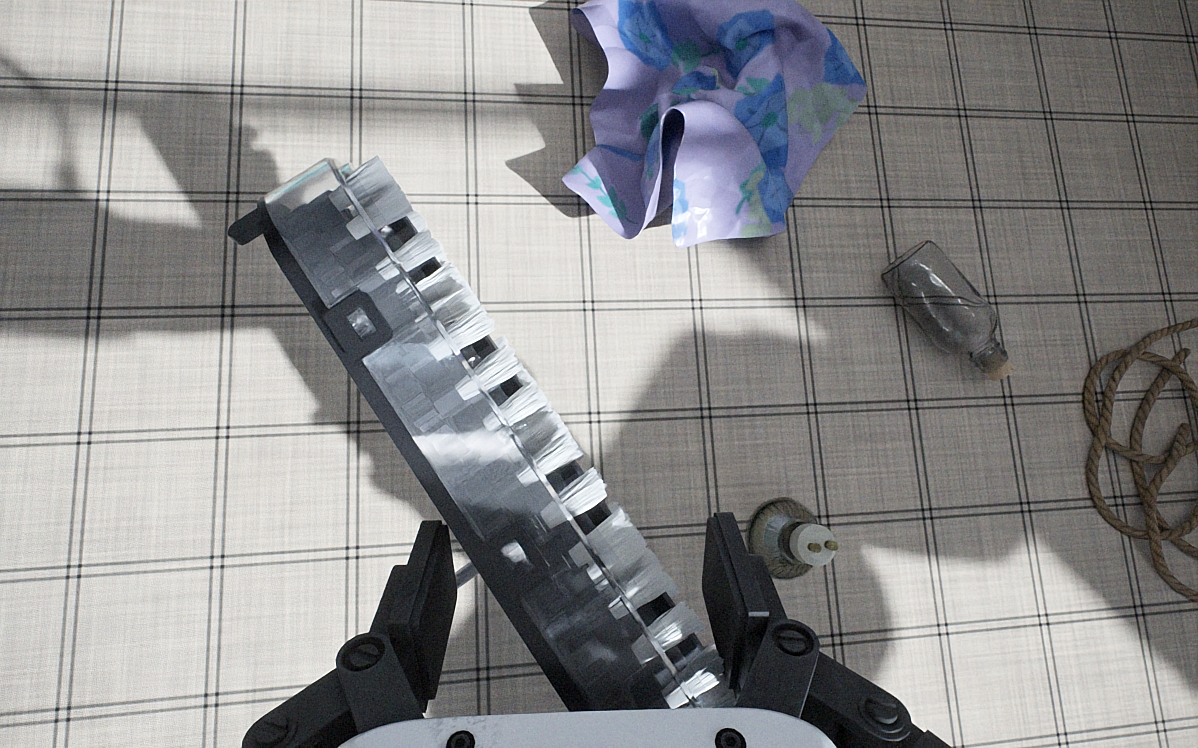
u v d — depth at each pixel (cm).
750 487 39.1
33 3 38.1
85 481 34.1
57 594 33.0
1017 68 47.3
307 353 36.8
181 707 32.9
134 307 35.9
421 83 40.6
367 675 13.5
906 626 38.9
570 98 41.8
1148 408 43.1
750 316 41.0
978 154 45.5
